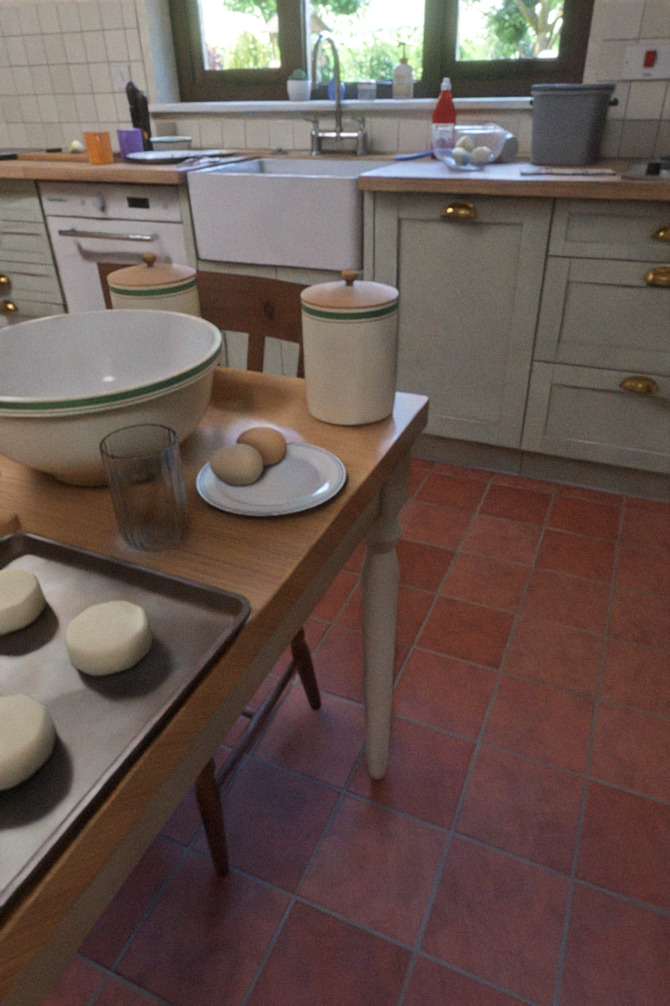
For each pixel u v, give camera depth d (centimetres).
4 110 291.4
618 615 163.9
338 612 167.1
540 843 115.0
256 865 112.8
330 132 236.6
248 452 66.7
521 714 138.6
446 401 213.8
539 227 177.2
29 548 60.5
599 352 186.9
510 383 201.6
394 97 230.8
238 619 50.2
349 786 125.2
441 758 130.0
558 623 162.0
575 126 187.2
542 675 147.7
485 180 173.0
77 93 273.9
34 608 51.9
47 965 43.3
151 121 266.9
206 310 106.0
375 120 234.3
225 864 110.0
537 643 156.2
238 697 62.0
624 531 194.4
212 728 58.4
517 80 224.4
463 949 101.2
